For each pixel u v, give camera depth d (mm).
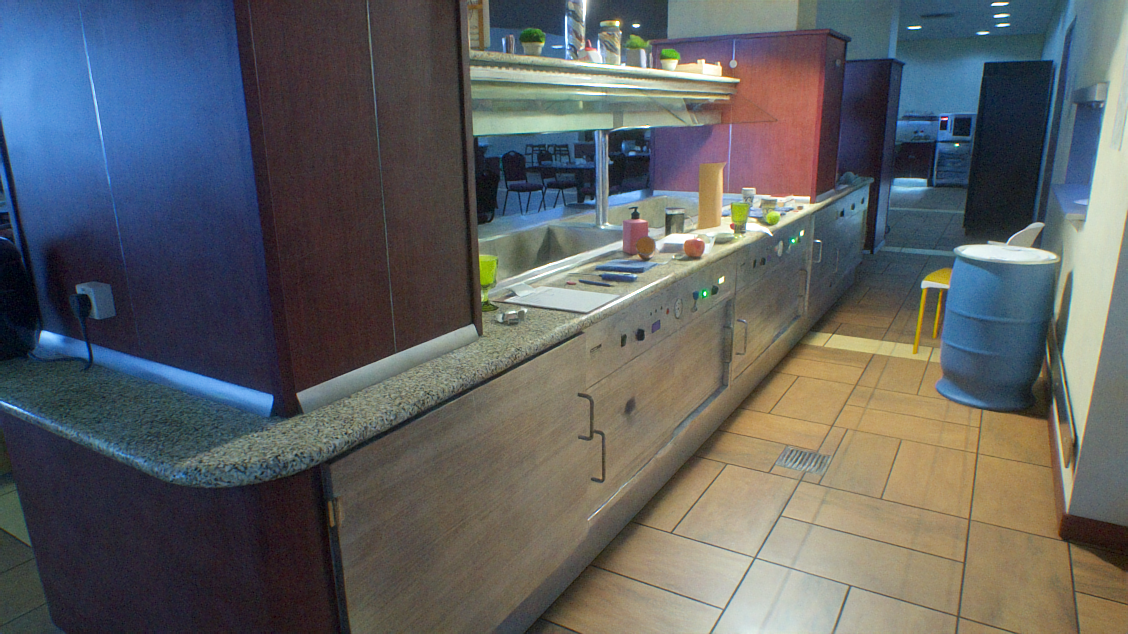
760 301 3568
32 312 1678
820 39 4073
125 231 1471
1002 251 3591
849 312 5318
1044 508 2658
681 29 4534
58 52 1442
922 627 2057
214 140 1247
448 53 1582
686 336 2804
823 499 2757
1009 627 2047
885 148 7318
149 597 1512
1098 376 2314
